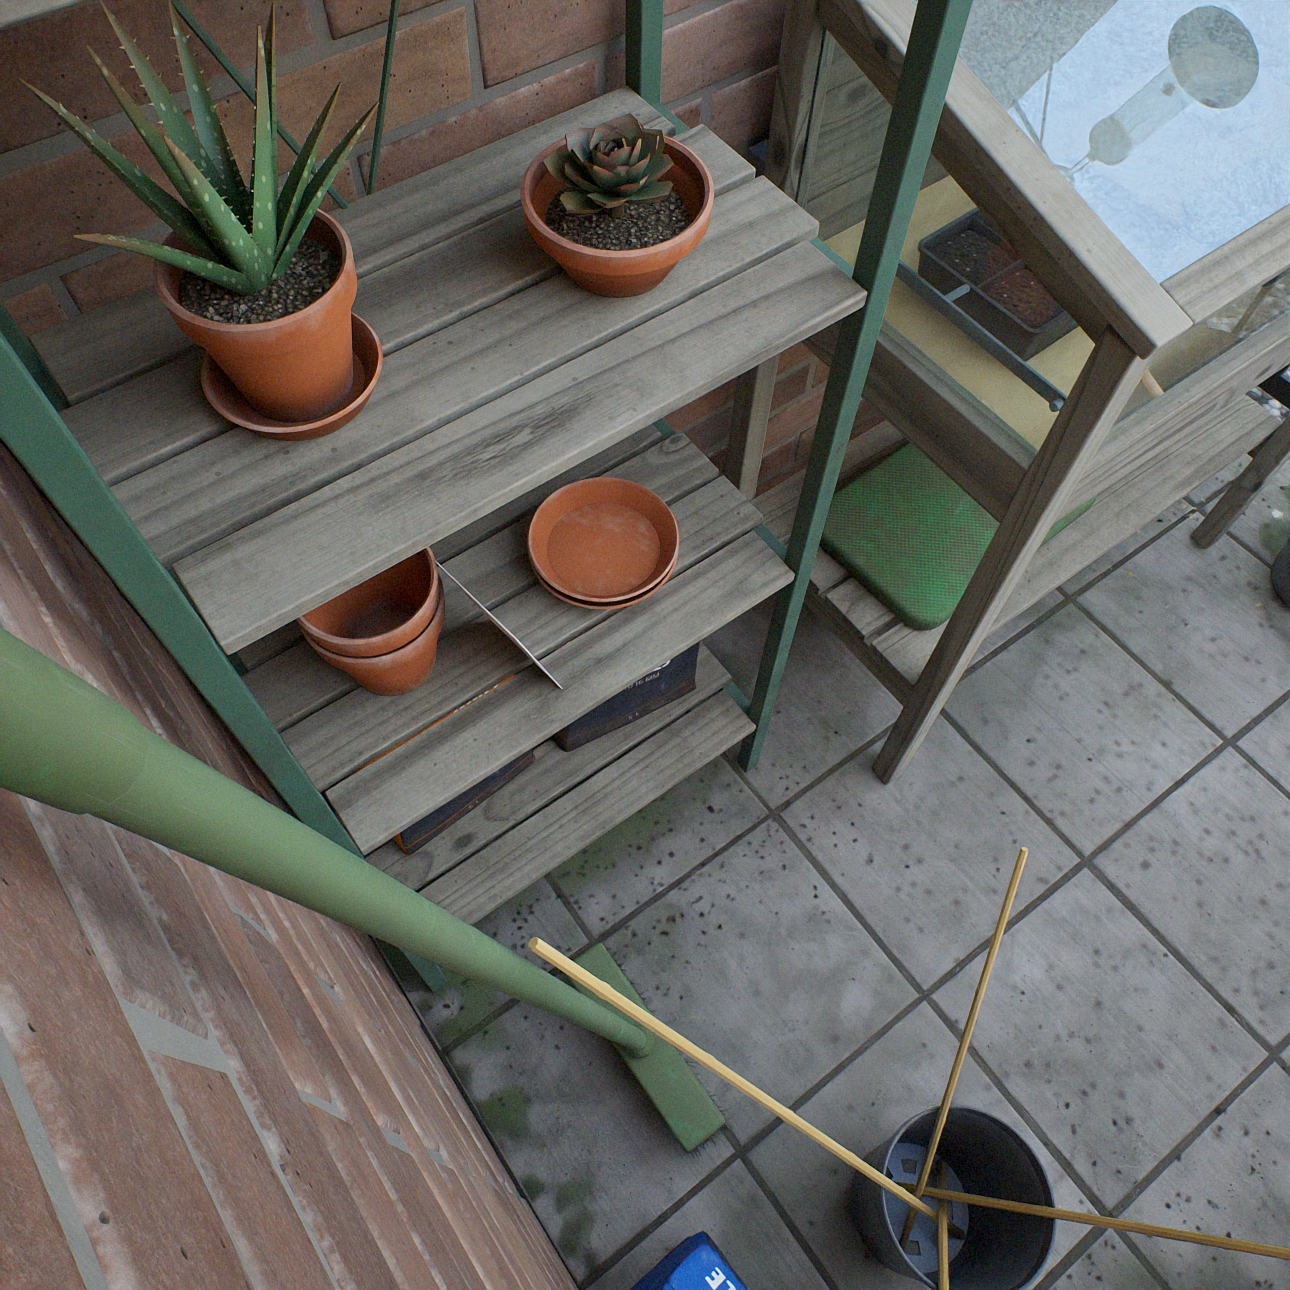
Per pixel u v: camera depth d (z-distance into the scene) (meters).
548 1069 1.306
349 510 0.638
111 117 0.658
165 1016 0.291
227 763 0.906
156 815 0.255
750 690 1.573
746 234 0.768
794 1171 1.255
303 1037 0.474
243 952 0.452
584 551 1.039
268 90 0.552
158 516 0.633
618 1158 1.258
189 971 0.342
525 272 0.744
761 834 1.461
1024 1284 0.997
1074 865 1.450
